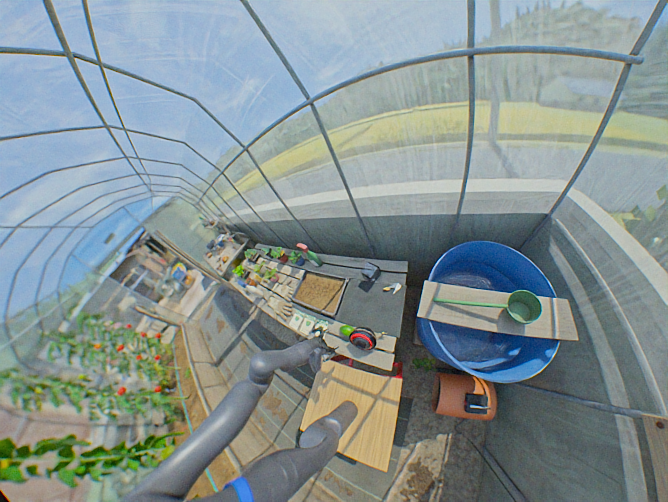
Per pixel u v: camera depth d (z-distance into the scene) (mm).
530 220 440
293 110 375
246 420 97
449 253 568
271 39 179
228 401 107
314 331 449
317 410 354
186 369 705
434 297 434
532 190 352
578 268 193
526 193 370
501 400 312
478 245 531
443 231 731
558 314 172
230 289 2087
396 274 744
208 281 2558
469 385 397
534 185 362
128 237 851
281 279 987
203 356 996
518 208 439
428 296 446
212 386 674
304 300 759
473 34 111
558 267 289
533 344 213
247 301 1763
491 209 514
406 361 805
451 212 623
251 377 194
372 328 570
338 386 432
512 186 416
